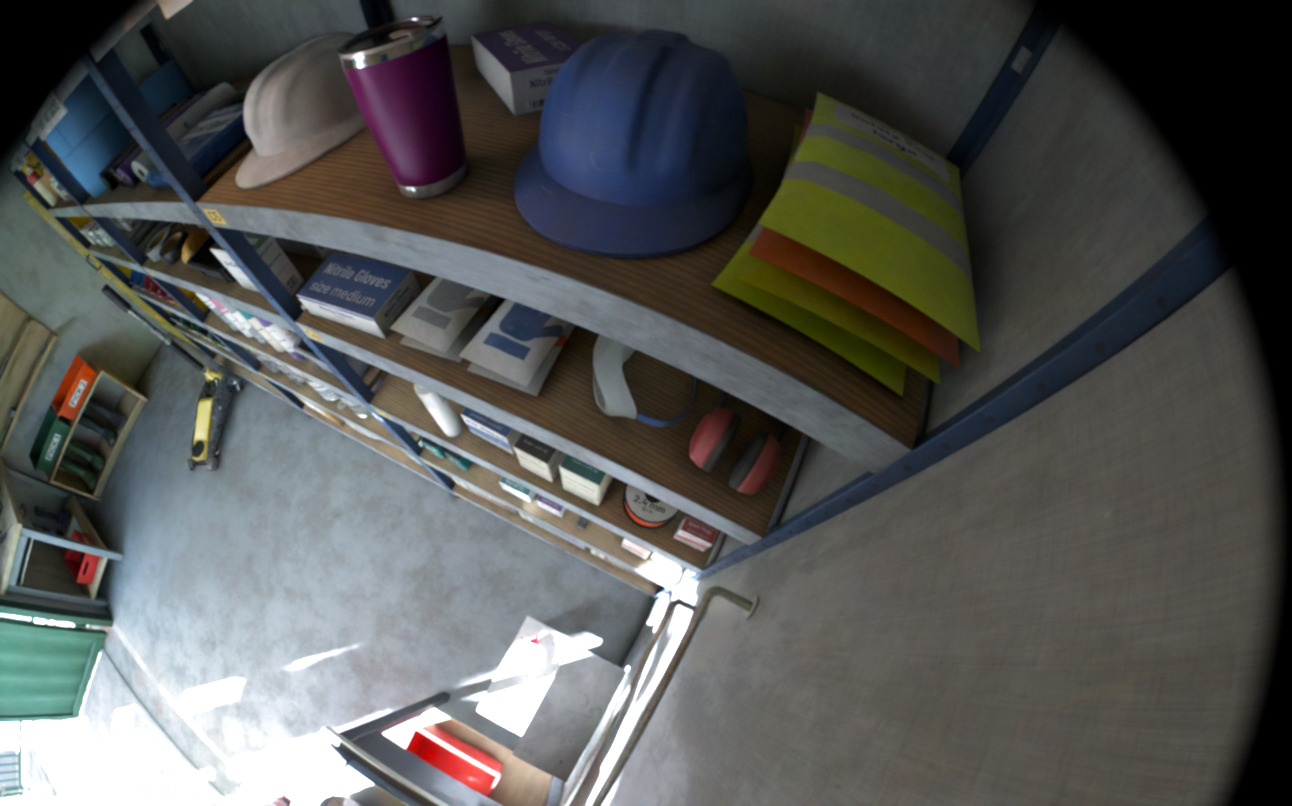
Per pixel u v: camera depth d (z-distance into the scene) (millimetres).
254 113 300
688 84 228
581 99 249
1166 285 62
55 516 1670
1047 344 175
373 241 373
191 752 1687
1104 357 120
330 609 1870
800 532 546
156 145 268
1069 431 148
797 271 253
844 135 251
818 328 300
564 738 1302
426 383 726
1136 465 97
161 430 2087
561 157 299
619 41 235
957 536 230
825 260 251
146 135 241
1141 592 83
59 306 1250
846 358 297
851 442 333
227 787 1659
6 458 1212
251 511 1968
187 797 1623
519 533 1945
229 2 280
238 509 1971
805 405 326
